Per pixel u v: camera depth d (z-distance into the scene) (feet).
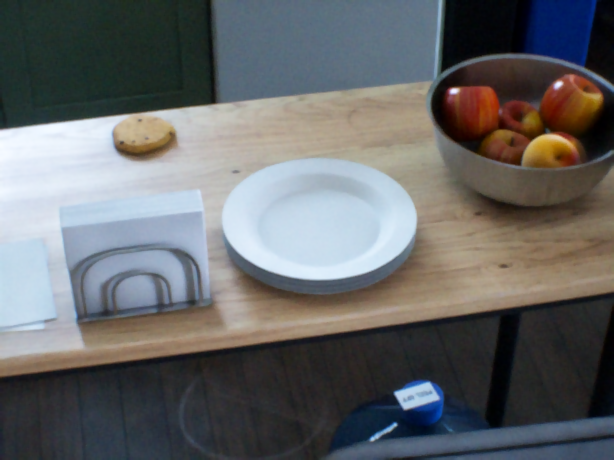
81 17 8.897
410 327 4.518
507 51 10.042
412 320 4.297
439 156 4.962
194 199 4.063
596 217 4.646
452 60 9.996
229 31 9.020
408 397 5.612
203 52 9.273
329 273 4.220
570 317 8.260
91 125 5.153
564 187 4.423
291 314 4.230
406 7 9.181
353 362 7.944
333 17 9.116
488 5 9.702
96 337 4.140
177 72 9.372
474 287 4.334
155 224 4.015
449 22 9.768
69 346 4.104
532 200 4.471
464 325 8.210
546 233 4.571
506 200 4.514
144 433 7.459
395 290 4.325
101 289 4.149
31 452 7.323
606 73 10.759
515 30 10.294
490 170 4.412
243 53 9.166
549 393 7.702
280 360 7.962
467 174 4.518
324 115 5.199
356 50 9.345
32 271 4.401
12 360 4.058
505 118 4.758
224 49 9.111
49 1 8.757
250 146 5.021
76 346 4.105
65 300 4.287
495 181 4.441
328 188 4.673
